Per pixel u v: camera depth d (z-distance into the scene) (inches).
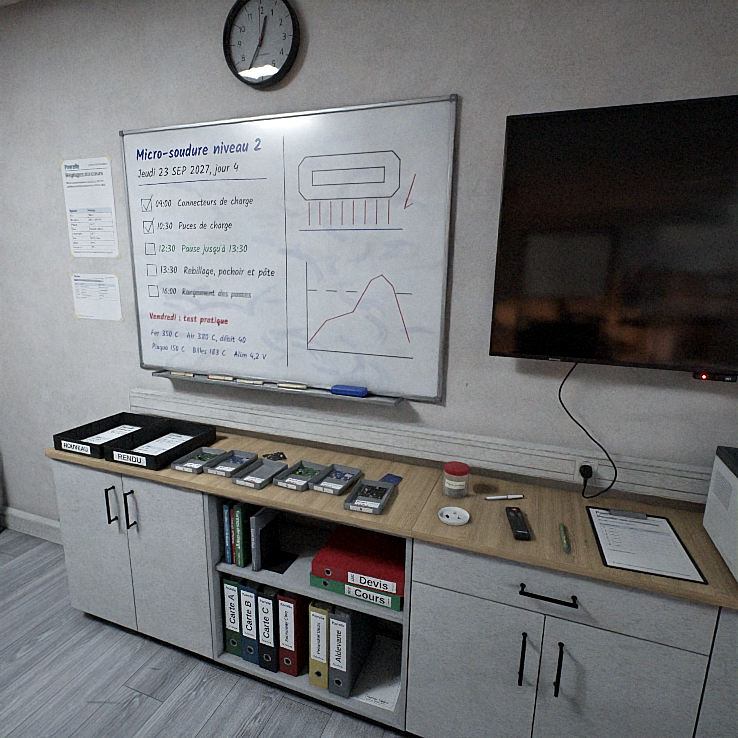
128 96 74.69
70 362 91.46
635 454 58.45
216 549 66.07
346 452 73.24
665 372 55.52
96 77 76.16
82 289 86.42
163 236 77.02
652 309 51.72
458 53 56.70
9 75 82.65
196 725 62.10
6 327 96.19
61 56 77.83
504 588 50.39
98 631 77.60
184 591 68.44
